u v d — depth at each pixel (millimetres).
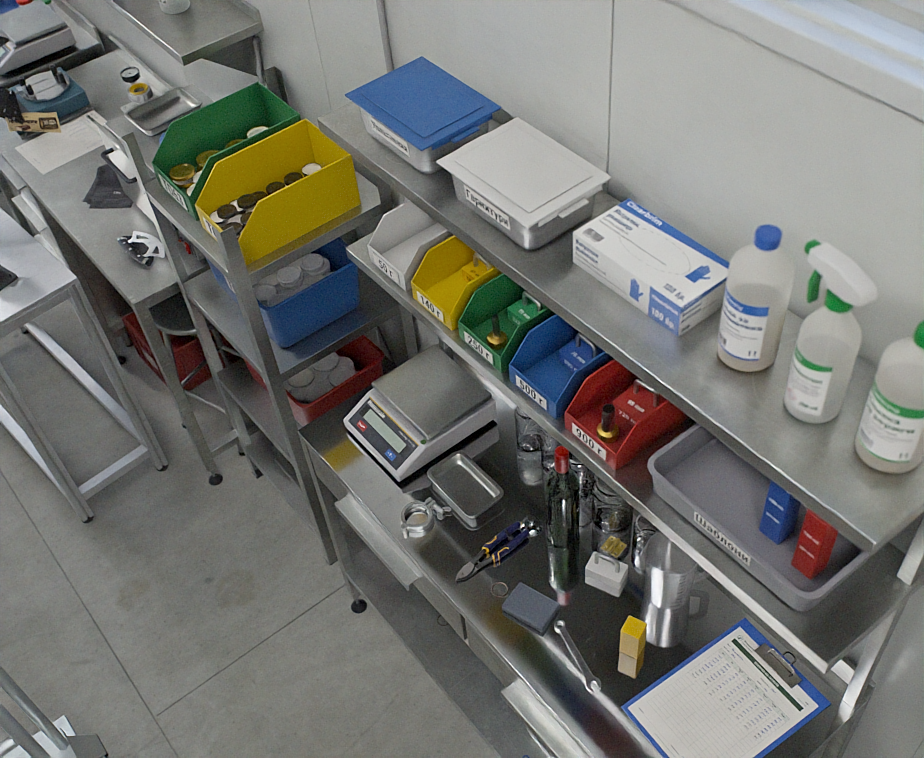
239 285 2445
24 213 3778
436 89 1973
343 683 3099
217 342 3760
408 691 3064
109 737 3055
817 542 1620
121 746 3034
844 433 1466
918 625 1808
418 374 2553
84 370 4055
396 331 3127
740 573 1717
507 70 1930
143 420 3492
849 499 1394
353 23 2322
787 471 1432
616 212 1721
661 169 1718
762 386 1534
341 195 2531
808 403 1452
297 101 2813
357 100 1976
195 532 3505
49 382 4029
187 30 2718
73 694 3156
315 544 3431
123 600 3356
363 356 3136
